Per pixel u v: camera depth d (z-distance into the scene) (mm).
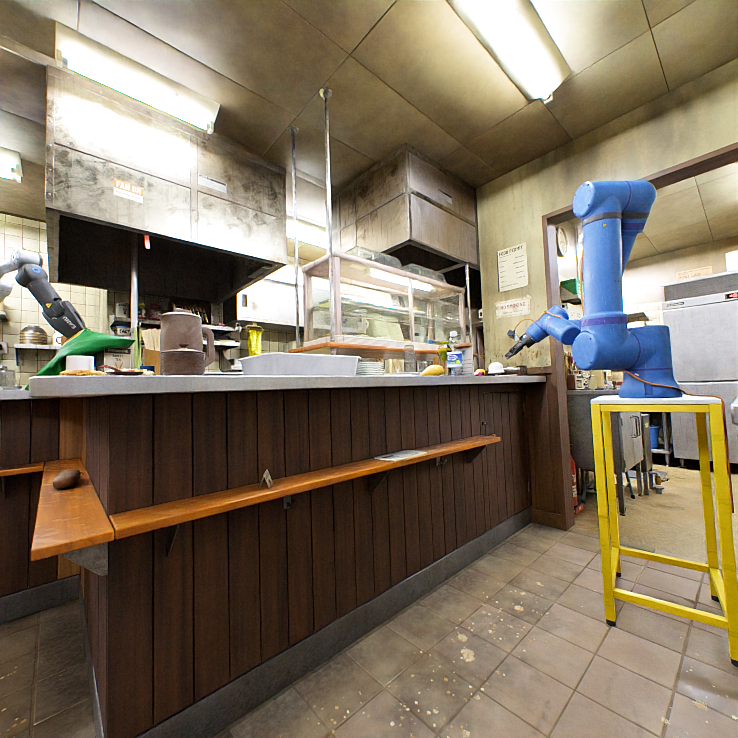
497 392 2083
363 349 1774
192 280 3108
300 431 1168
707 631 1253
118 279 2740
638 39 1521
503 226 2467
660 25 1463
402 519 1469
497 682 1067
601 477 1321
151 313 2655
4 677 1152
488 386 2012
